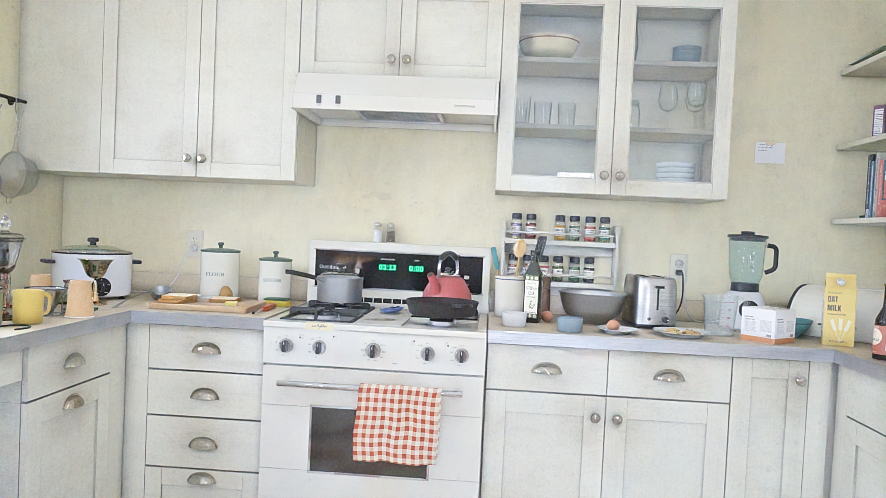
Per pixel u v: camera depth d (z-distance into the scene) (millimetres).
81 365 2267
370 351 2475
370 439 2440
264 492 2543
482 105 2655
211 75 2850
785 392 2467
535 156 3086
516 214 3056
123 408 2605
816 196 3034
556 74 3005
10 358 1995
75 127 2894
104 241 3242
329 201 3170
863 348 2487
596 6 2900
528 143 3086
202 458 2600
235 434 2589
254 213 3193
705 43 3026
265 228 3192
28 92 2902
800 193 3038
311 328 2507
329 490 2527
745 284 2819
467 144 3123
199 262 3216
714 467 2482
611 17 2743
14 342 1947
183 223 3215
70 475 2301
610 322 2566
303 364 2524
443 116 2907
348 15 2816
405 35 2796
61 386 2214
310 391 2521
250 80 2849
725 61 2720
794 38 3021
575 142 3073
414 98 2670
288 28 2825
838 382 2437
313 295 3106
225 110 2859
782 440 2472
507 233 3123
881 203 2677
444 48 2795
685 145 3044
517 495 2537
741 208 3056
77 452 2335
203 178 2945
